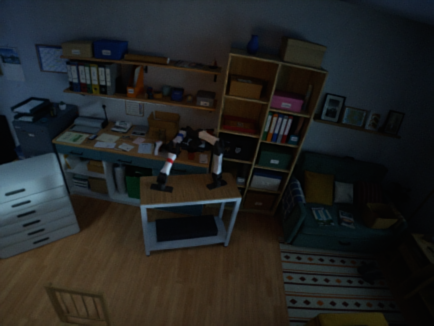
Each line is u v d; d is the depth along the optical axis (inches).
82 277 79.73
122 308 73.46
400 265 101.29
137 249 94.22
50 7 83.89
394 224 97.92
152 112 104.46
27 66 98.87
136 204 113.29
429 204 101.90
